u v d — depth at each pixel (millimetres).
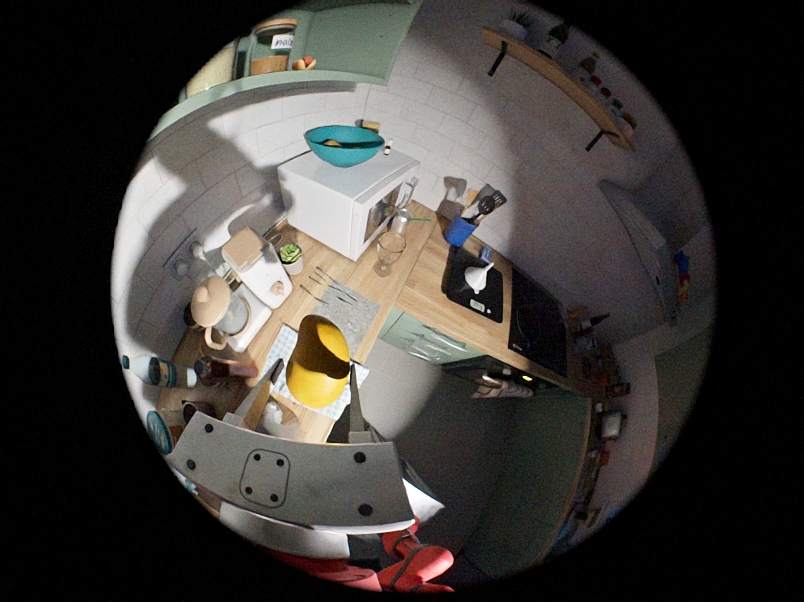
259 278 316
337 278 573
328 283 553
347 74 154
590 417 663
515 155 556
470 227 733
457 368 999
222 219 314
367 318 547
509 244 915
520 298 860
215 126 129
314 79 121
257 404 86
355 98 480
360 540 407
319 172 412
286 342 418
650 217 214
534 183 609
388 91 490
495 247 972
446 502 816
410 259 721
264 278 334
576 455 568
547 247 812
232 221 356
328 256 598
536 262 917
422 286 679
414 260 726
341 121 530
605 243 596
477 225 764
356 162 417
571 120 325
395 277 656
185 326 258
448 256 809
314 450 57
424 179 817
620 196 318
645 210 243
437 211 944
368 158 428
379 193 458
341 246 570
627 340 923
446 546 477
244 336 335
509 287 874
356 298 565
